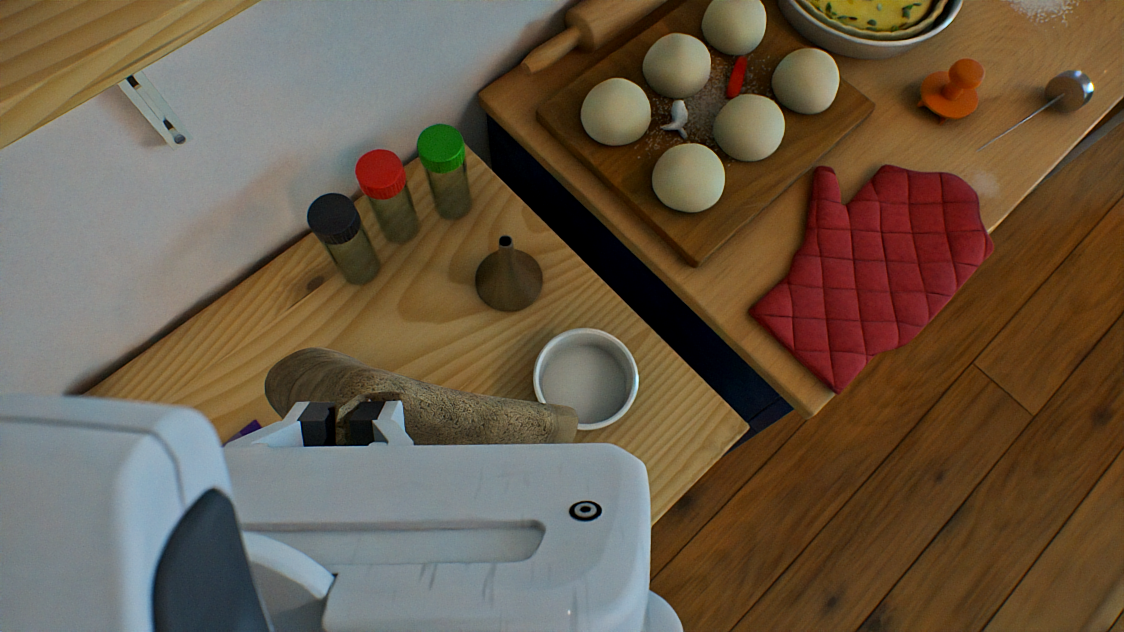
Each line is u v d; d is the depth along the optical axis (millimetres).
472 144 887
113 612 72
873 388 1640
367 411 245
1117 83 849
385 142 755
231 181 633
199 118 556
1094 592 1500
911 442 1598
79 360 662
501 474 192
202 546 85
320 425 239
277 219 719
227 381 685
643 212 734
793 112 788
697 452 683
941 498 1555
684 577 1470
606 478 190
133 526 73
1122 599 1498
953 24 871
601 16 783
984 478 1577
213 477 90
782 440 1585
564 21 808
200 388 681
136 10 286
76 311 614
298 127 643
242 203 664
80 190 527
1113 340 1715
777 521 1520
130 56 289
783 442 1584
